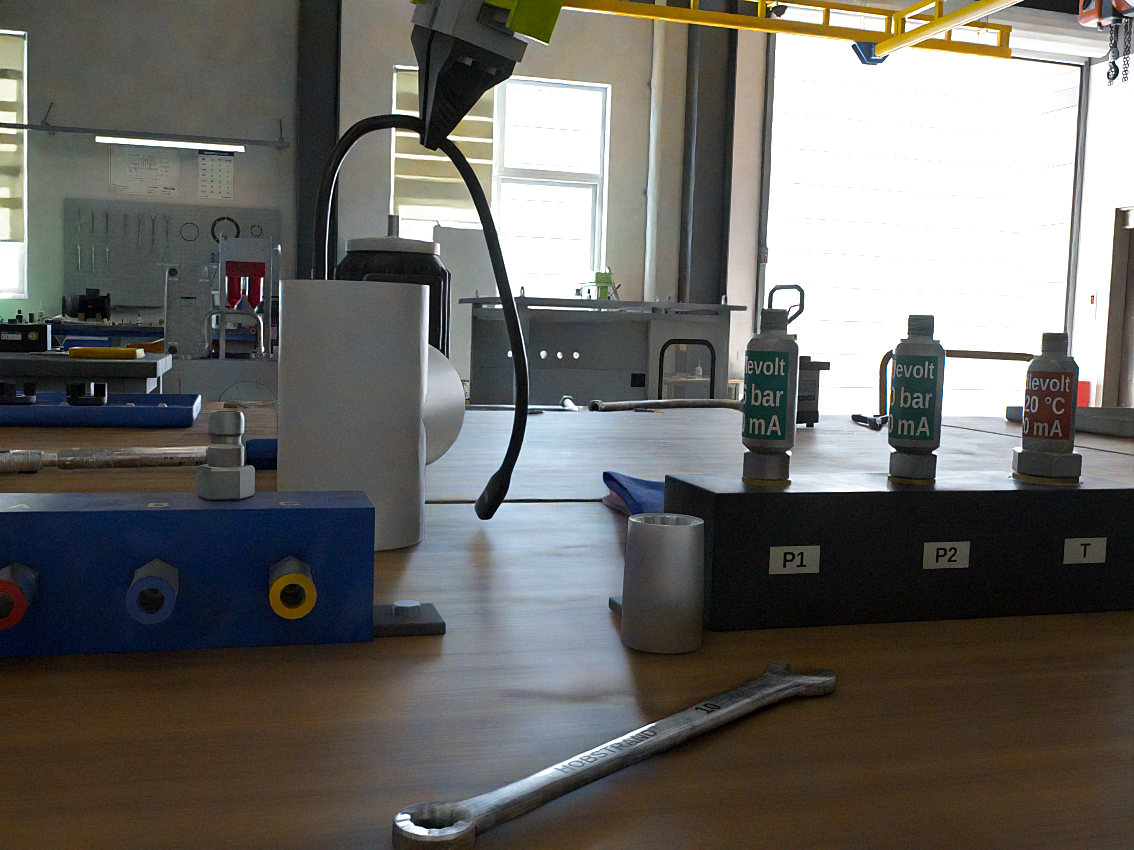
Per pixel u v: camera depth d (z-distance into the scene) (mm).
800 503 443
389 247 1206
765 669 372
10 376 2625
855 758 312
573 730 327
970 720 345
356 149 10211
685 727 316
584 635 428
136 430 1112
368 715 333
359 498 424
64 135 9534
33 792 271
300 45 9709
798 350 459
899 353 479
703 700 357
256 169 9989
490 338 6180
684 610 404
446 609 460
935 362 474
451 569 534
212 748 304
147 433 1088
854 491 451
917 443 476
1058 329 12591
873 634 442
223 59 9828
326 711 336
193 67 9766
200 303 6611
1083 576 484
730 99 10927
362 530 405
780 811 276
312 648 399
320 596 403
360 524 404
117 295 9745
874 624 457
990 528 469
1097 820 275
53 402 1292
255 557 395
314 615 403
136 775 284
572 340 6336
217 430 406
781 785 292
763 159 11267
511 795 266
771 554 442
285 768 292
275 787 280
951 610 467
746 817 272
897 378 480
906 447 479
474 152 10558
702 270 11074
